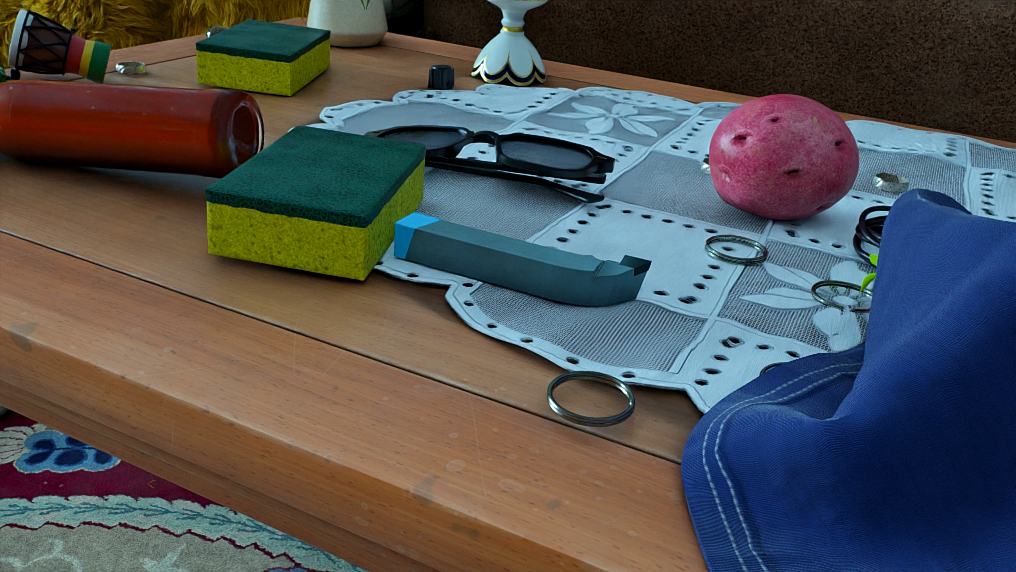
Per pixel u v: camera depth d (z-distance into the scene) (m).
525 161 0.454
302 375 0.303
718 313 0.365
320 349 0.319
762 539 0.241
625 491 0.260
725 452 0.257
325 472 0.266
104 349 0.308
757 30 0.990
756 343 0.345
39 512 0.941
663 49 1.048
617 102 0.692
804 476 0.239
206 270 0.371
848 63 0.966
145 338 0.317
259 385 0.295
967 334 0.236
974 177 0.569
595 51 1.092
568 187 0.474
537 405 0.298
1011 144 0.664
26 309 0.329
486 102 0.645
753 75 1.014
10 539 0.903
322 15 0.784
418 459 0.266
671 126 0.639
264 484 0.282
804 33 0.969
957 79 0.919
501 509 0.248
